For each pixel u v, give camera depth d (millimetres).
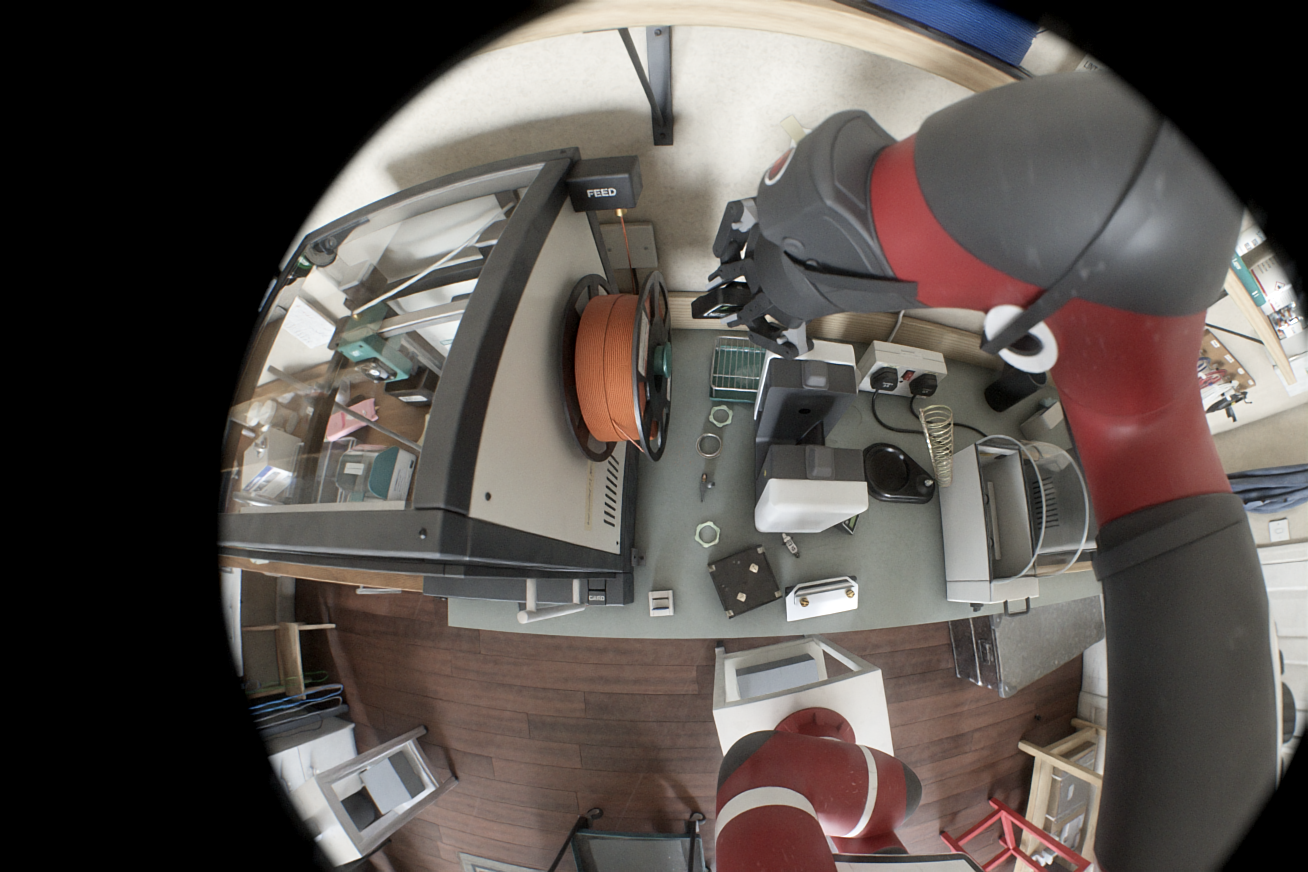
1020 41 82
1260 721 55
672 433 603
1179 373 90
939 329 639
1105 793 105
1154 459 120
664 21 76
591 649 1317
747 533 598
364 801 858
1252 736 55
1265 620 67
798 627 588
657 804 1244
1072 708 1662
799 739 410
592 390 268
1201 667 80
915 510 659
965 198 75
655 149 287
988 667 1323
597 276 273
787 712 716
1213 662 76
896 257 116
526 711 1214
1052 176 53
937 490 674
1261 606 70
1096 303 75
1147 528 116
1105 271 63
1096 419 141
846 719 734
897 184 93
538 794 1149
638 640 1358
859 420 668
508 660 1237
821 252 136
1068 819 1275
